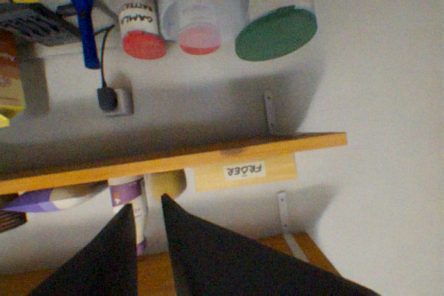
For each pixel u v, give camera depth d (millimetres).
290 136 328
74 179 272
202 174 324
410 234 502
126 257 51
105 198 491
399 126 491
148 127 485
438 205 499
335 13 479
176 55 479
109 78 480
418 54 485
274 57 423
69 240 494
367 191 496
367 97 487
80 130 484
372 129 491
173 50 479
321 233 499
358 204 497
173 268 54
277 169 320
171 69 480
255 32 300
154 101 483
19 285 443
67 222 492
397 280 506
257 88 484
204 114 485
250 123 487
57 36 411
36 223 491
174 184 329
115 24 436
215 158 273
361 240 501
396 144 493
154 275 413
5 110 388
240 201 494
